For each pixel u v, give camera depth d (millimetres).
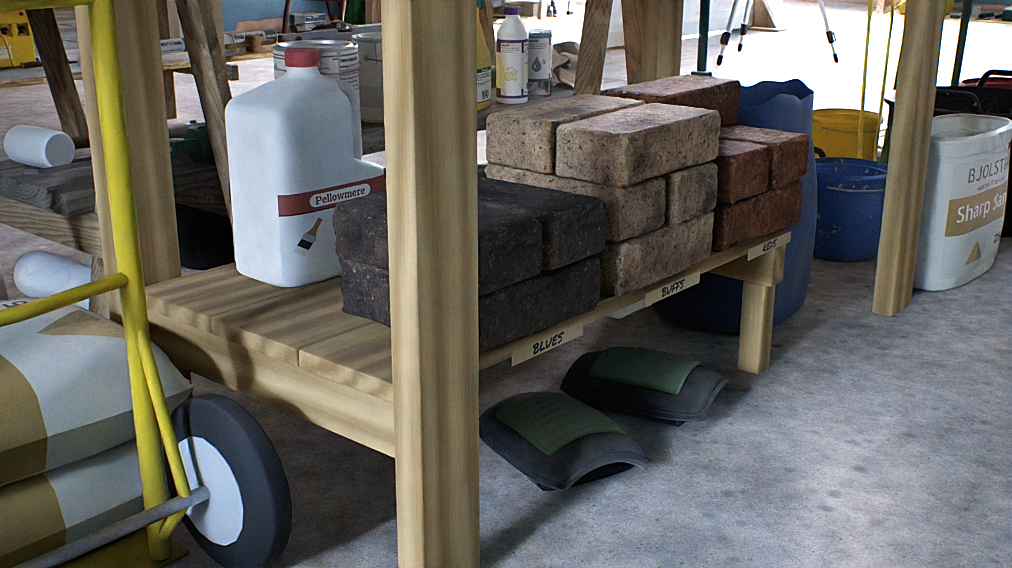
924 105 1963
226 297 1407
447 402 1142
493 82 2640
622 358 1673
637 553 1297
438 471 1154
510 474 1478
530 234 1235
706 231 1533
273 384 1307
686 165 1458
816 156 2998
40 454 1193
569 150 1390
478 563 1240
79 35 1350
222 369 1369
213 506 1223
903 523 1362
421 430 1121
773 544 1316
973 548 1309
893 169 1984
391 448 1195
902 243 2019
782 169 1655
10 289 2191
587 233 1313
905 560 1285
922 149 1999
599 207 1320
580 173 1388
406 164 1041
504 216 1251
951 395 1721
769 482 1459
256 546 1196
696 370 1654
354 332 1291
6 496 1195
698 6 6438
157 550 1256
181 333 1409
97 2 1075
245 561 1218
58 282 2028
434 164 1056
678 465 1503
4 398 1164
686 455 1530
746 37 6519
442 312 1108
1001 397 1714
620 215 1370
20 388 1180
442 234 1085
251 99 1406
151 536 1252
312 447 1551
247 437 1174
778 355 1874
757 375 1793
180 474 1198
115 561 1265
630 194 1375
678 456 1528
